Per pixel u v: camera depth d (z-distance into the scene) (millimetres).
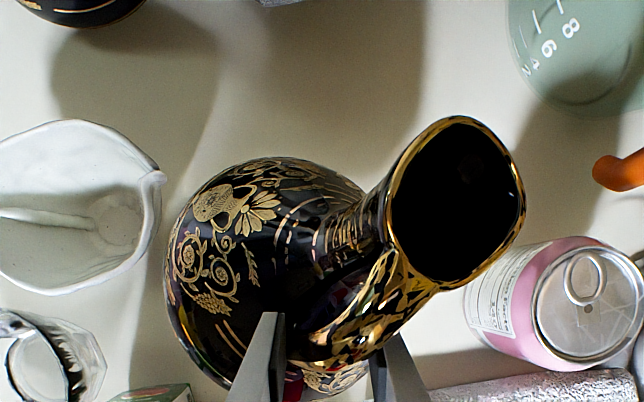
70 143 275
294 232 182
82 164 296
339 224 157
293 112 342
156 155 344
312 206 186
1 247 279
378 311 117
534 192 358
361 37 335
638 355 360
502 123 349
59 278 291
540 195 358
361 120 345
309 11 331
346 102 342
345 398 381
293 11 331
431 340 375
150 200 271
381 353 131
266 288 190
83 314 362
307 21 332
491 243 129
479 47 339
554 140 352
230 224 198
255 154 346
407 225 162
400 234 167
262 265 188
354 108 343
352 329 119
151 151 344
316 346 129
